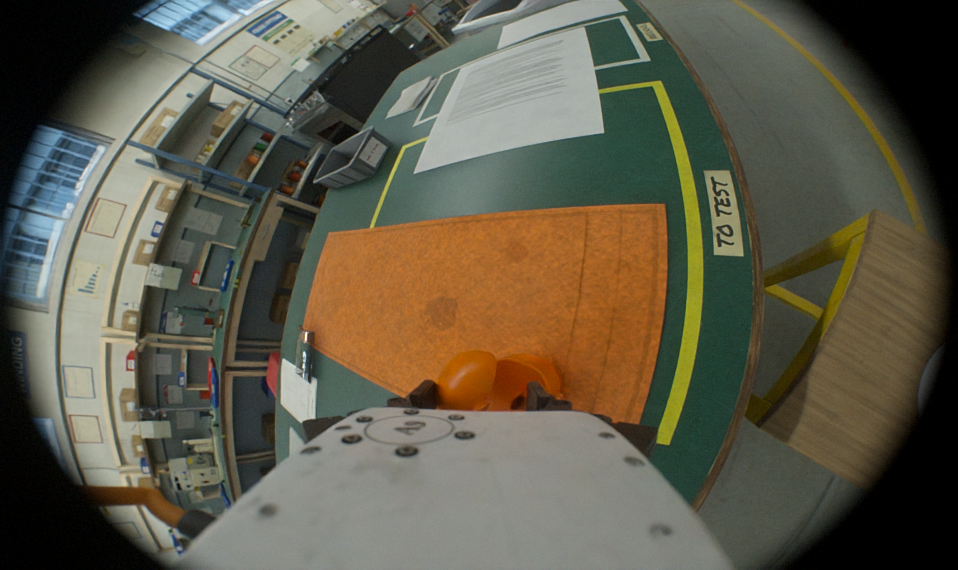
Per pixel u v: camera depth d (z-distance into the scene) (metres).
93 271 0.802
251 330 1.846
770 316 0.545
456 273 0.289
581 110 0.257
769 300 0.557
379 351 0.326
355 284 0.398
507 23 0.453
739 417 0.117
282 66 1.565
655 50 0.213
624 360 0.177
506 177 0.292
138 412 0.849
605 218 0.214
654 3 0.958
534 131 0.287
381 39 0.868
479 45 0.472
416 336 0.297
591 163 0.236
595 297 0.203
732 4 0.592
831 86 0.370
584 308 0.206
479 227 0.289
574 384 0.192
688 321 0.160
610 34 0.261
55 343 0.523
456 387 0.141
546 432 0.067
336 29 1.796
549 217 0.245
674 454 0.133
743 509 0.355
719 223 0.160
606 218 0.214
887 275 0.110
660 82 0.205
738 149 0.671
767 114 0.591
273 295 2.017
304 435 0.081
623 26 0.250
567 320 0.211
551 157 0.265
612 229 0.209
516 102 0.322
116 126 0.705
